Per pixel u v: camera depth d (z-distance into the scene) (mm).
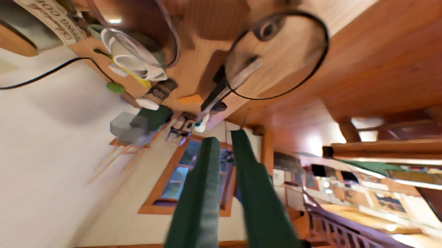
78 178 529
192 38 189
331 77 877
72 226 689
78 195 592
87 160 524
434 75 716
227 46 190
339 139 2029
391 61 690
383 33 577
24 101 252
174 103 468
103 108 459
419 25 526
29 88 249
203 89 327
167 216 1155
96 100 412
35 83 254
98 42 239
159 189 1216
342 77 858
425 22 514
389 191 4646
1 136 247
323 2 122
